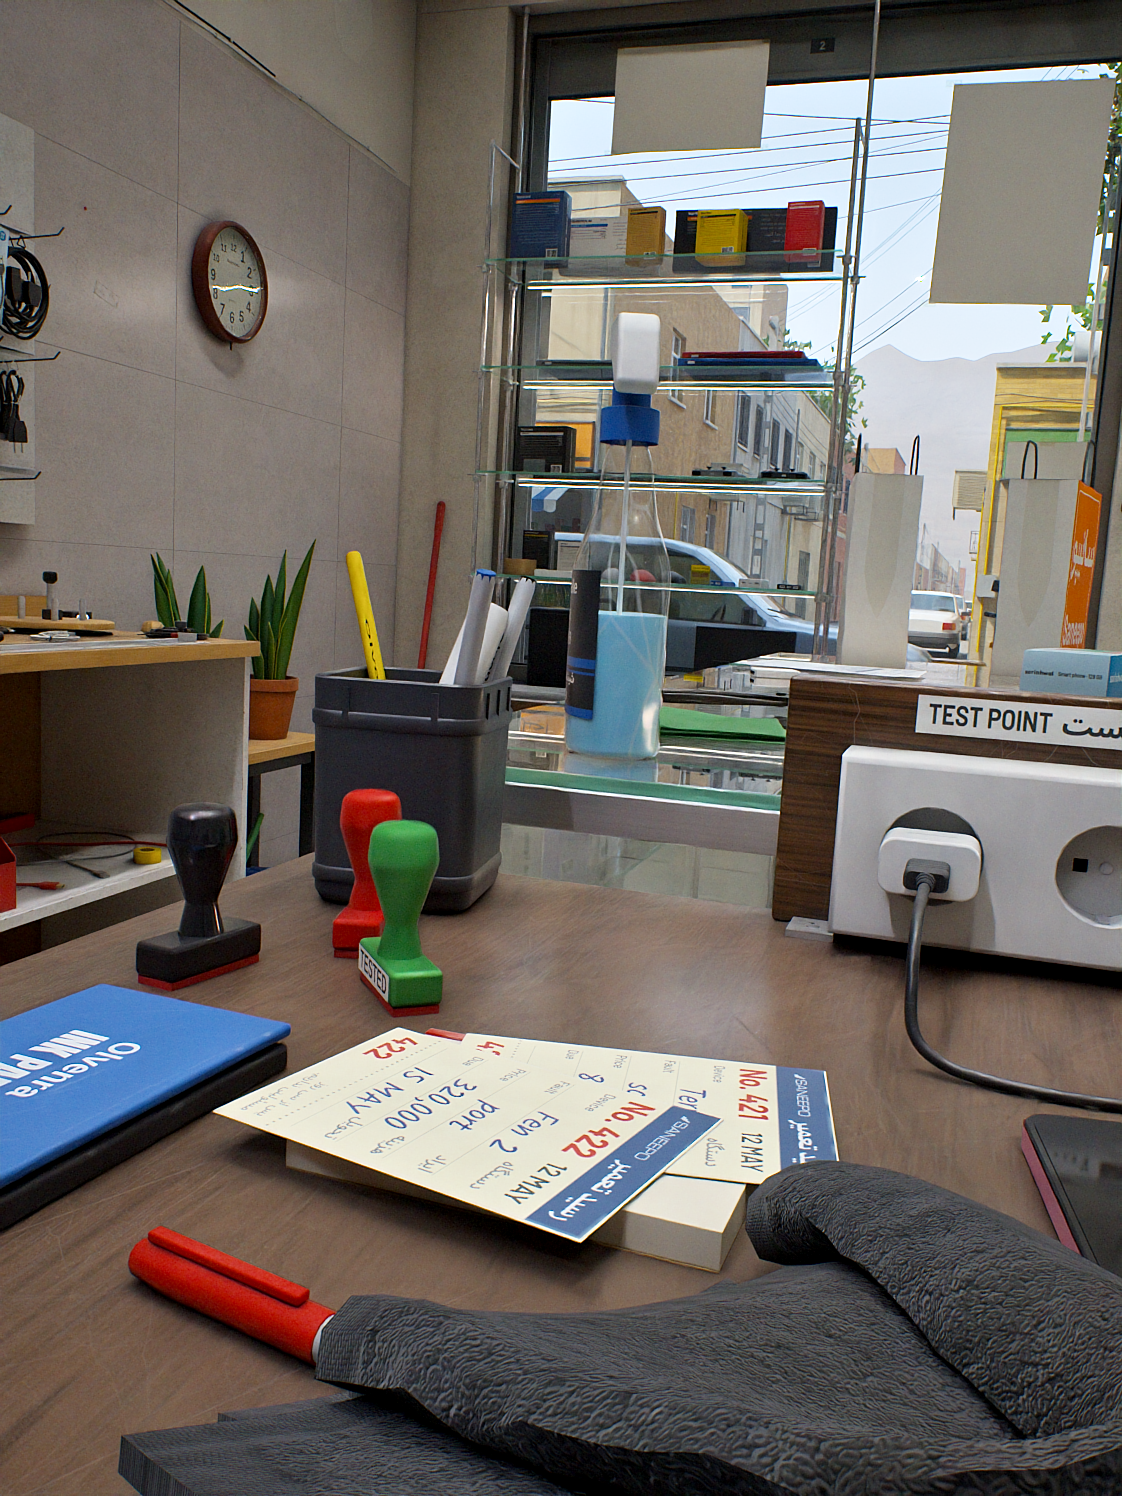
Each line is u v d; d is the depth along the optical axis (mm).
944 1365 185
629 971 474
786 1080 349
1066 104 3401
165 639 2214
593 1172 287
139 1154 307
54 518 2565
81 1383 220
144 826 2516
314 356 3465
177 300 2875
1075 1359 165
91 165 2570
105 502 2708
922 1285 196
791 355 3397
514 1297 254
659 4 3684
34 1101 302
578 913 553
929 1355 188
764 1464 110
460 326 3913
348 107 3518
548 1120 313
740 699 1000
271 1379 224
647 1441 119
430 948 489
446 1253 269
